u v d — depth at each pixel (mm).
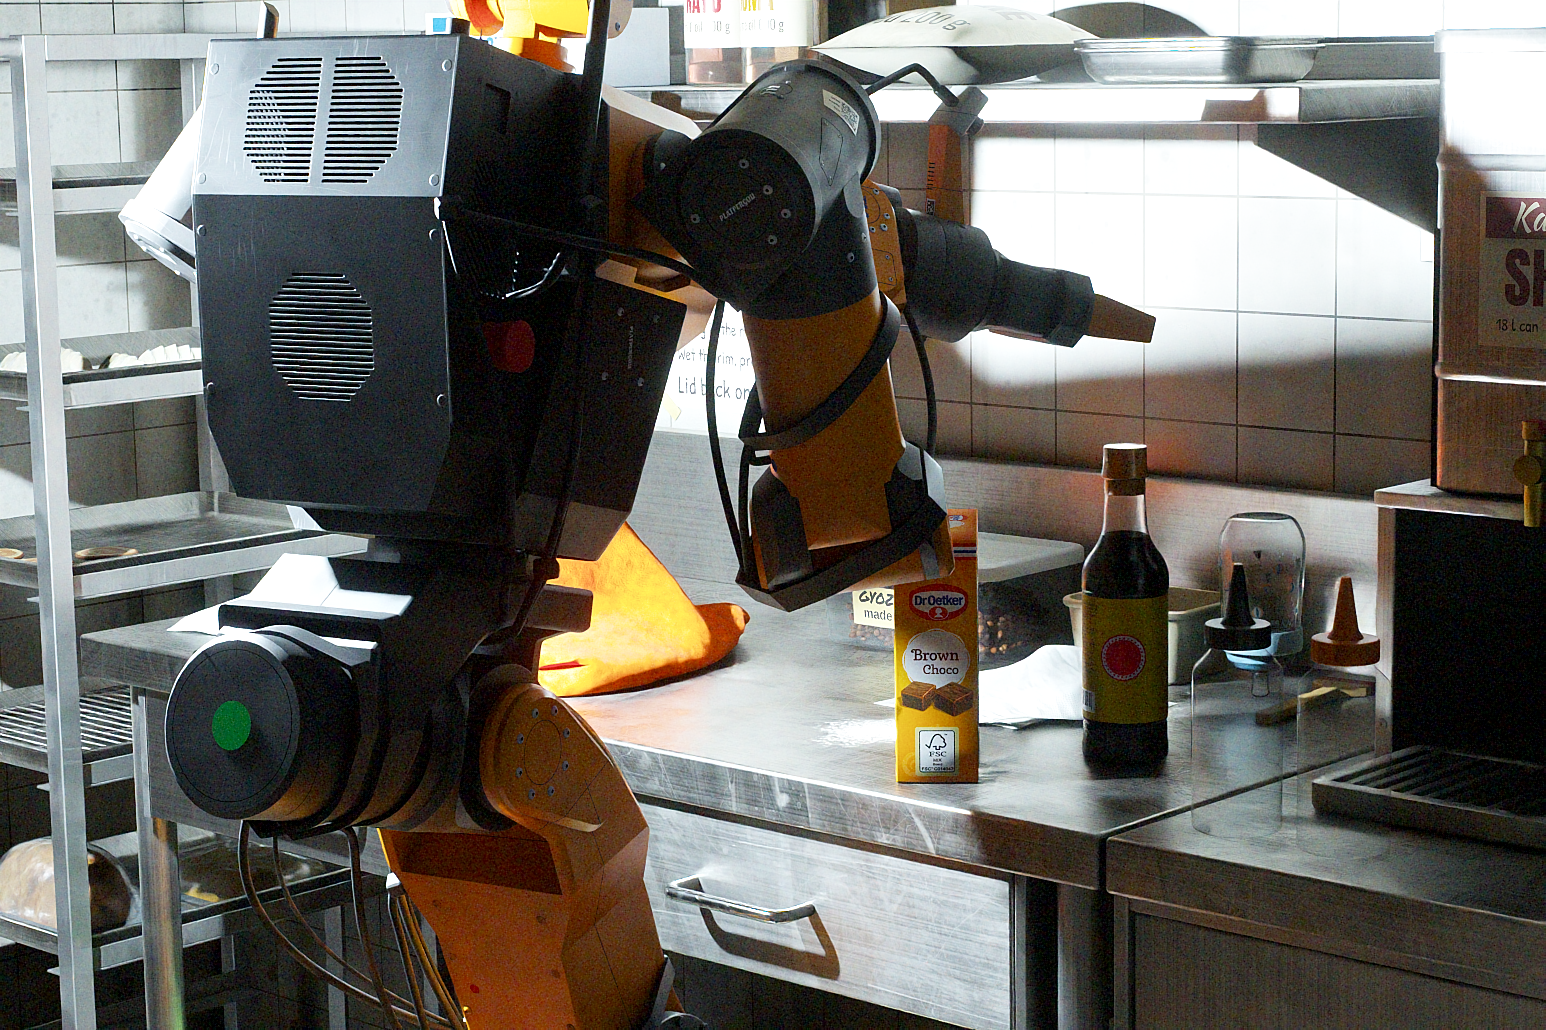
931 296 2232
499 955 2113
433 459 1875
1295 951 2015
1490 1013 1920
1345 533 2602
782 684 2614
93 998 3067
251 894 2091
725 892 2366
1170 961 2086
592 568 2693
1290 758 2311
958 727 2243
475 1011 2155
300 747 1828
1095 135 2766
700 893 2335
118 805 3686
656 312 2002
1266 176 2648
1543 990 1888
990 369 2882
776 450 1995
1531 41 2143
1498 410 2201
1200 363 2719
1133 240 2752
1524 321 2178
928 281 2226
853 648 2765
